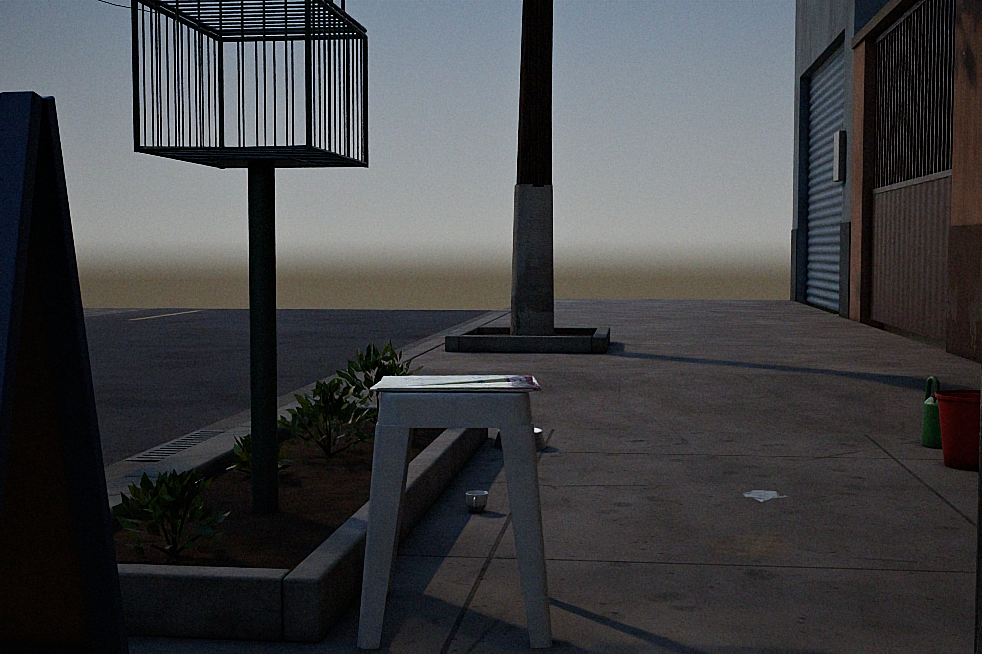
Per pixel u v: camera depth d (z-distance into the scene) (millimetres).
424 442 3986
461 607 2430
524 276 7116
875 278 9396
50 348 1451
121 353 8422
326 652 2158
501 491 3599
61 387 1464
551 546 2930
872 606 2436
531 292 7106
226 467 3528
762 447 4399
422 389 2216
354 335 10193
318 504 3014
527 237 7097
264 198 2857
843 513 3296
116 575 1544
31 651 1580
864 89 9533
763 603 2457
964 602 2463
